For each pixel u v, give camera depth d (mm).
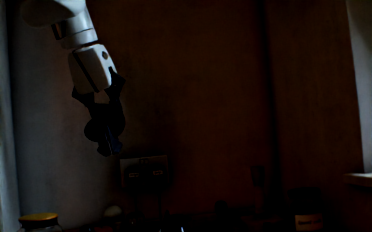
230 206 1416
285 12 1313
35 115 1307
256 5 1475
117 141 1100
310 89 1206
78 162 1325
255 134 1447
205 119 1415
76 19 960
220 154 1419
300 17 1226
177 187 1383
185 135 1398
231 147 1428
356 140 1010
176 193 1382
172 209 1376
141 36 1387
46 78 1320
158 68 1393
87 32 973
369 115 1000
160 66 1395
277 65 1401
